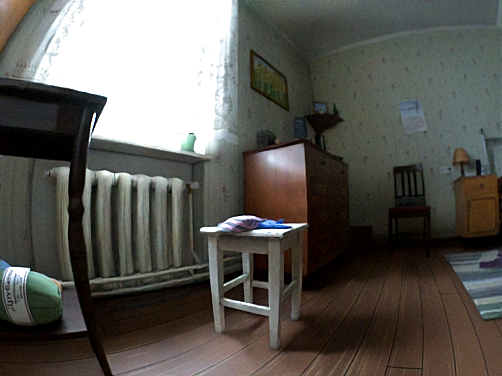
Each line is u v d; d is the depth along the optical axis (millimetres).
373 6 1536
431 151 1742
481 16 755
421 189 1820
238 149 1495
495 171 1174
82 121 292
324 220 1233
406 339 464
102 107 319
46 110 236
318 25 2060
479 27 933
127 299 799
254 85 1695
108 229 787
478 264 798
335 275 1319
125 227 843
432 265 1109
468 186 1179
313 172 1204
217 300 689
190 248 1175
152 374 396
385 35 1963
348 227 1745
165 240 1005
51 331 207
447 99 1555
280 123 1978
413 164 1890
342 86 2472
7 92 158
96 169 867
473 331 313
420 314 585
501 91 978
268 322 767
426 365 301
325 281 1223
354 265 1499
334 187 1482
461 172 1383
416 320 554
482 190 1072
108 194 801
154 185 1014
